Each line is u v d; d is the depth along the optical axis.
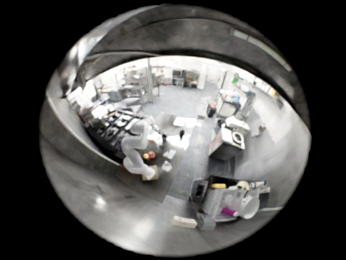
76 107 2.346
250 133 1.367
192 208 0.658
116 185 0.499
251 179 0.801
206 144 2.028
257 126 1.147
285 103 0.336
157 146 1.053
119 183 0.601
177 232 0.137
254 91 1.272
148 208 0.369
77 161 0.277
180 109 3.117
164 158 0.940
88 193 0.132
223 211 0.344
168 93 4.298
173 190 1.251
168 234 0.111
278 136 0.521
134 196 0.490
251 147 1.199
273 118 0.673
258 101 1.140
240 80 2.079
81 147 0.329
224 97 2.366
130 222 0.127
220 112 2.663
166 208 0.489
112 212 0.132
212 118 2.818
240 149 1.114
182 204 0.779
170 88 4.994
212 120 2.735
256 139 1.102
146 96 3.231
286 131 0.354
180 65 4.230
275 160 0.463
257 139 1.070
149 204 0.456
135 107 2.340
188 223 0.221
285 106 0.349
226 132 1.303
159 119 1.434
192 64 3.919
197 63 3.747
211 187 0.672
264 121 0.931
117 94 3.016
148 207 0.387
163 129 1.269
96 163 0.484
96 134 0.930
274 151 0.543
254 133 1.142
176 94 4.215
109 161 0.660
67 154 0.189
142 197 0.561
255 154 1.001
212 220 0.220
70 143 0.226
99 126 1.123
